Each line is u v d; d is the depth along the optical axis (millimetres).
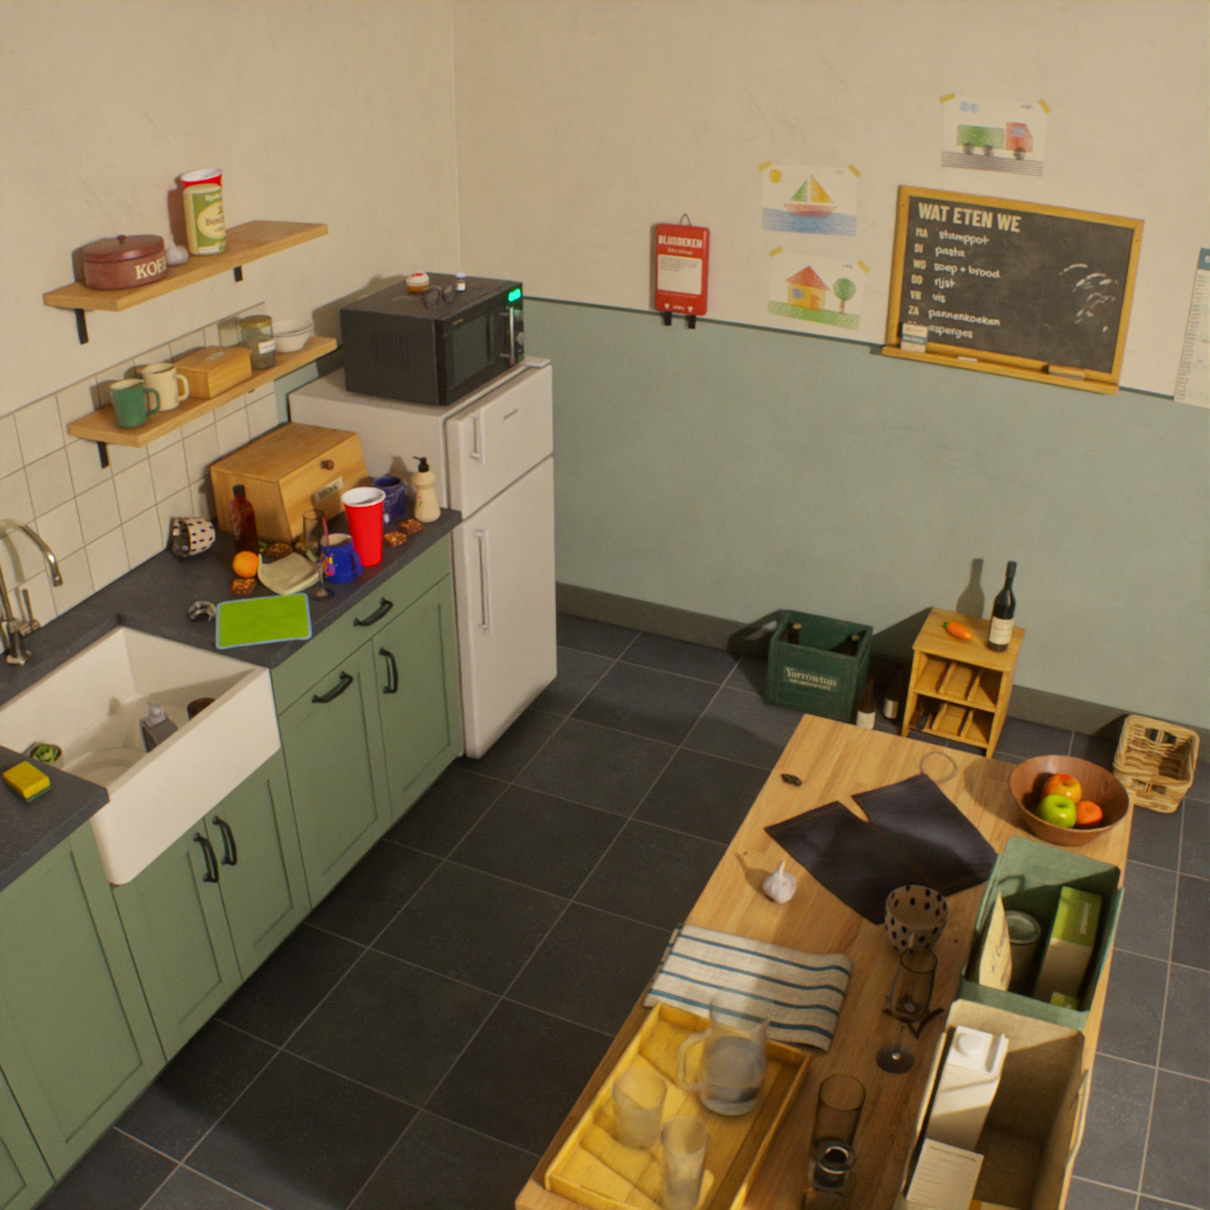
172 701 2935
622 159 3790
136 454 2996
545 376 3671
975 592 3979
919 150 3388
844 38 3318
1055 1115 1571
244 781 2773
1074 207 3272
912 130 3368
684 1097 1712
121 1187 2494
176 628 2819
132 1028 2550
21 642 2674
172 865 2597
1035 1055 1555
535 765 3891
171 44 2732
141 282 2591
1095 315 3382
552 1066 2848
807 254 3689
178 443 3132
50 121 2471
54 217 2563
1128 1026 2899
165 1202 2469
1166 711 3865
